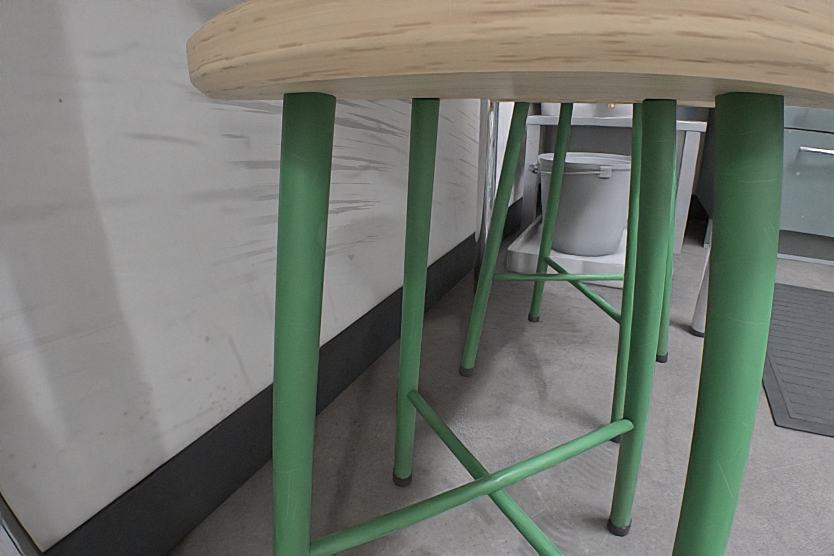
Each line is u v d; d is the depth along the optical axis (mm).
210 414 453
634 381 345
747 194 122
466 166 1036
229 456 477
